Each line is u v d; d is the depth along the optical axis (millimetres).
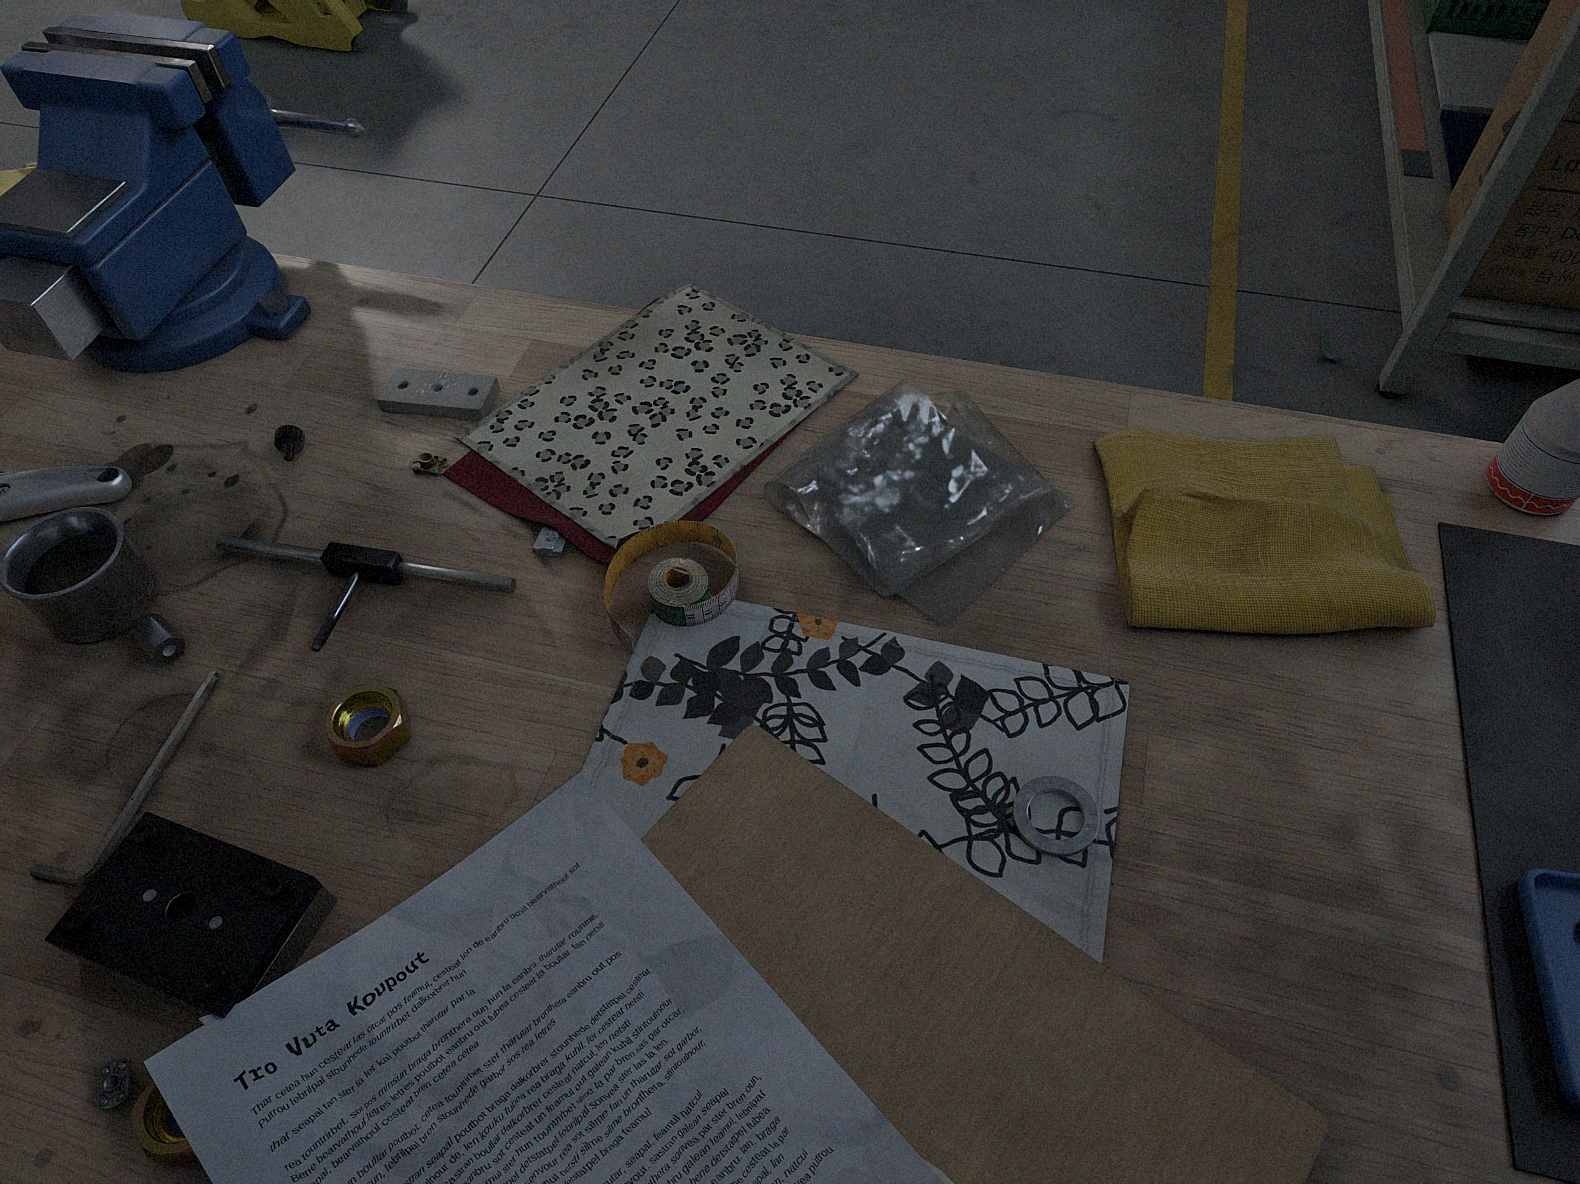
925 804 509
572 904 480
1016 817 499
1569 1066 418
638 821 508
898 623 576
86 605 562
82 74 651
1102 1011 445
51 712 558
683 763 526
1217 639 563
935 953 462
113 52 667
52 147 675
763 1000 451
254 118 744
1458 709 533
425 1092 434
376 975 464
